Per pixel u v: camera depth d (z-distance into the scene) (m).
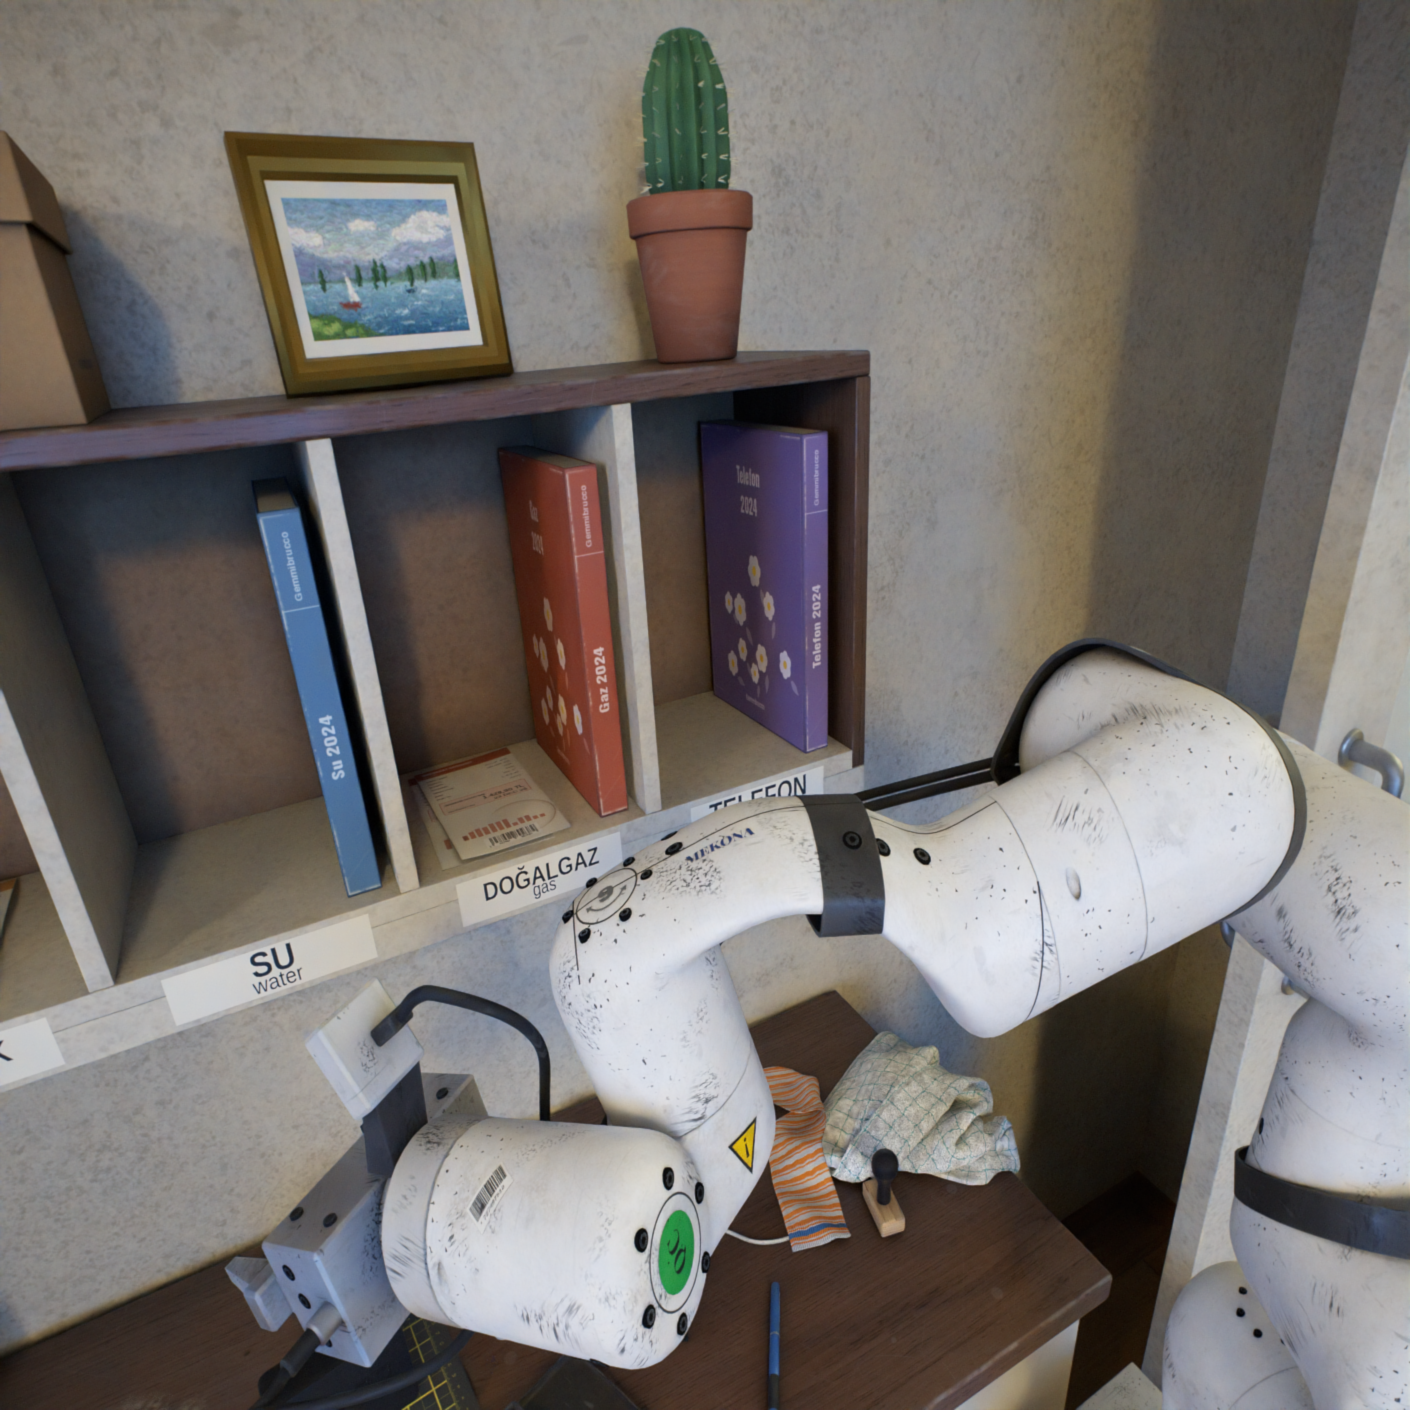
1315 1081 0.477
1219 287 1.231
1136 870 0.364
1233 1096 0.943
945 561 1.157
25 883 0.763
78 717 0.709
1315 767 0.449
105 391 0.674
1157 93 1.078
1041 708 0.454
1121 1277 1.852
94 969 0.620
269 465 0.764
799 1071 1.158
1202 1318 0.588
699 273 0.720
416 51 0.724
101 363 0.694
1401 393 0.676
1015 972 0.370
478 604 0.886
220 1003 0.667
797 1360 0.838
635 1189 0.329
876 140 0.930
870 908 0.350
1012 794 0.387
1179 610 1.418
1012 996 0.375
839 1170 0.992
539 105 0.776
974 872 0.371
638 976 0.346
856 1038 1.203
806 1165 1.009
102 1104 0.875
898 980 1.383
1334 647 0.755
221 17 0.664
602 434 0.693
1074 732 0.425
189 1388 0.852
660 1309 0.334
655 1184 0.336
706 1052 0.372
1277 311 1.301
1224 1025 0.938
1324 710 0.774
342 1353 0.395
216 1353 0.881
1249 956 0.892
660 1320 0.334
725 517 0.915
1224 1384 0.558
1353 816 0.412
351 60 0.707
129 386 0.707
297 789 0.861
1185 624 1.436
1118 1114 1.861
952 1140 0.978
